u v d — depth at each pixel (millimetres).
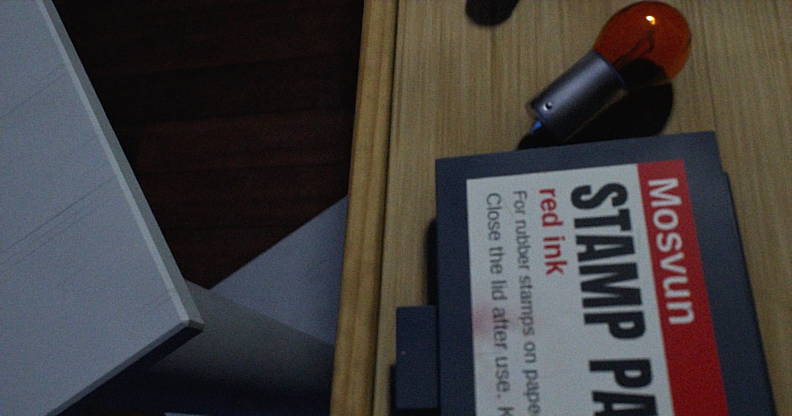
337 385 161
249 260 1201
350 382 161
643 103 168
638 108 168
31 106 227
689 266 135
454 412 136
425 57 190
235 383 685
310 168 1240
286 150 1268
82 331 190
